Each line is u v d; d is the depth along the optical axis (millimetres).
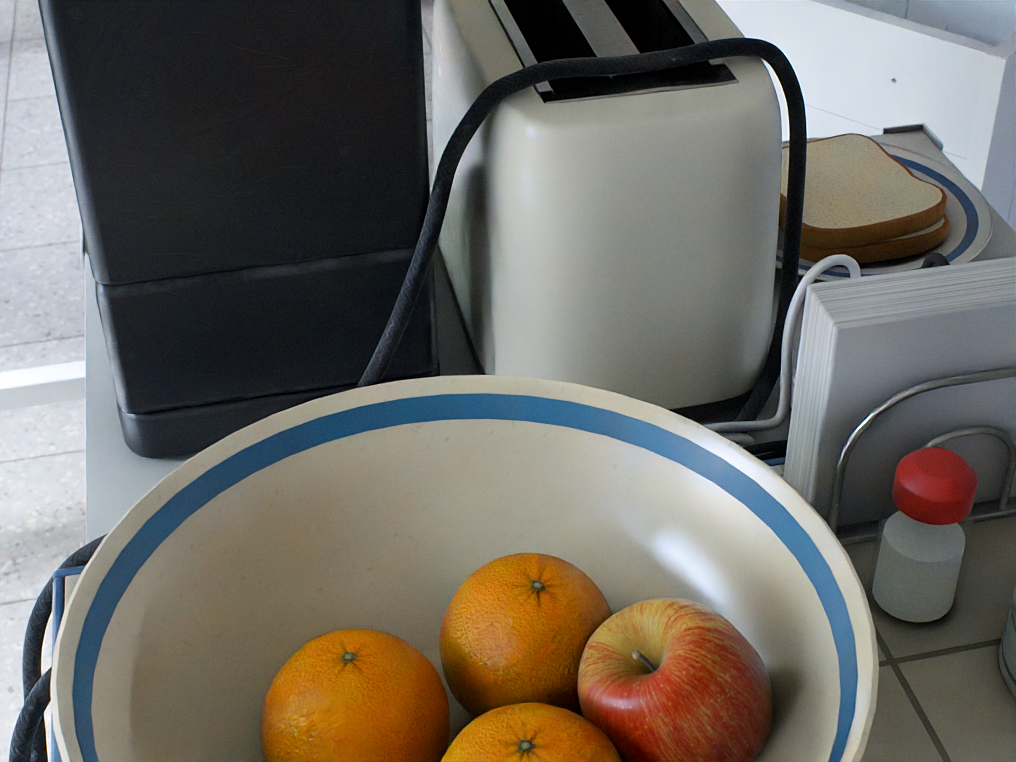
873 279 723
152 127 737
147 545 643
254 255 791
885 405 719
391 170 779
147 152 744
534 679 620
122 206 758
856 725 548
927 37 1312
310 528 703
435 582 711
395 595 706
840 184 1022
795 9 1385
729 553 671
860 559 758
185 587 659
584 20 863
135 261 778
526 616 624
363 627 697
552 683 622
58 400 2072
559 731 574
